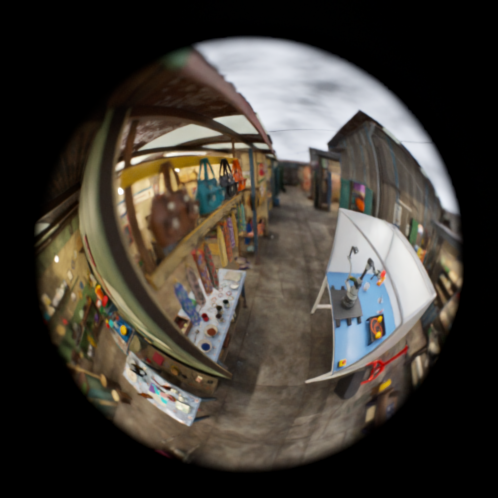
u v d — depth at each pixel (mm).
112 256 231
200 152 2077
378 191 1441
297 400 865
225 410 790
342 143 2316
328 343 1617
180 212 470
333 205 7813
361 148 1423
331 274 1643
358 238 1327
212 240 4581
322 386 959
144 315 347
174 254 573
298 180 13913
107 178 136
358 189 2853
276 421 510
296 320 2121
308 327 1966
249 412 770
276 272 3153
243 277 1960
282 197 9085
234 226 1234
